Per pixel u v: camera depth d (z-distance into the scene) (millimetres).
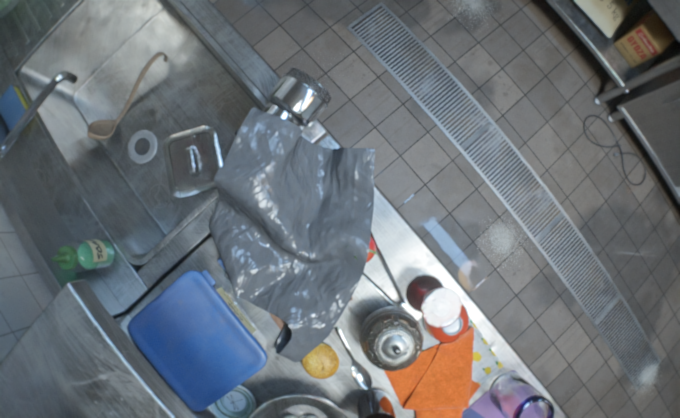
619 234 1584
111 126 1043
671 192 1591
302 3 1620
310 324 724
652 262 1579
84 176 832
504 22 1617
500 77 1608
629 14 1388
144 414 283
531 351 1567
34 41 804
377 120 1601
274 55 1611
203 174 1050
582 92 1607
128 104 1047
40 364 284
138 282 783
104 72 1064
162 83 1062
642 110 1350
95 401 283
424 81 1607
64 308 286
